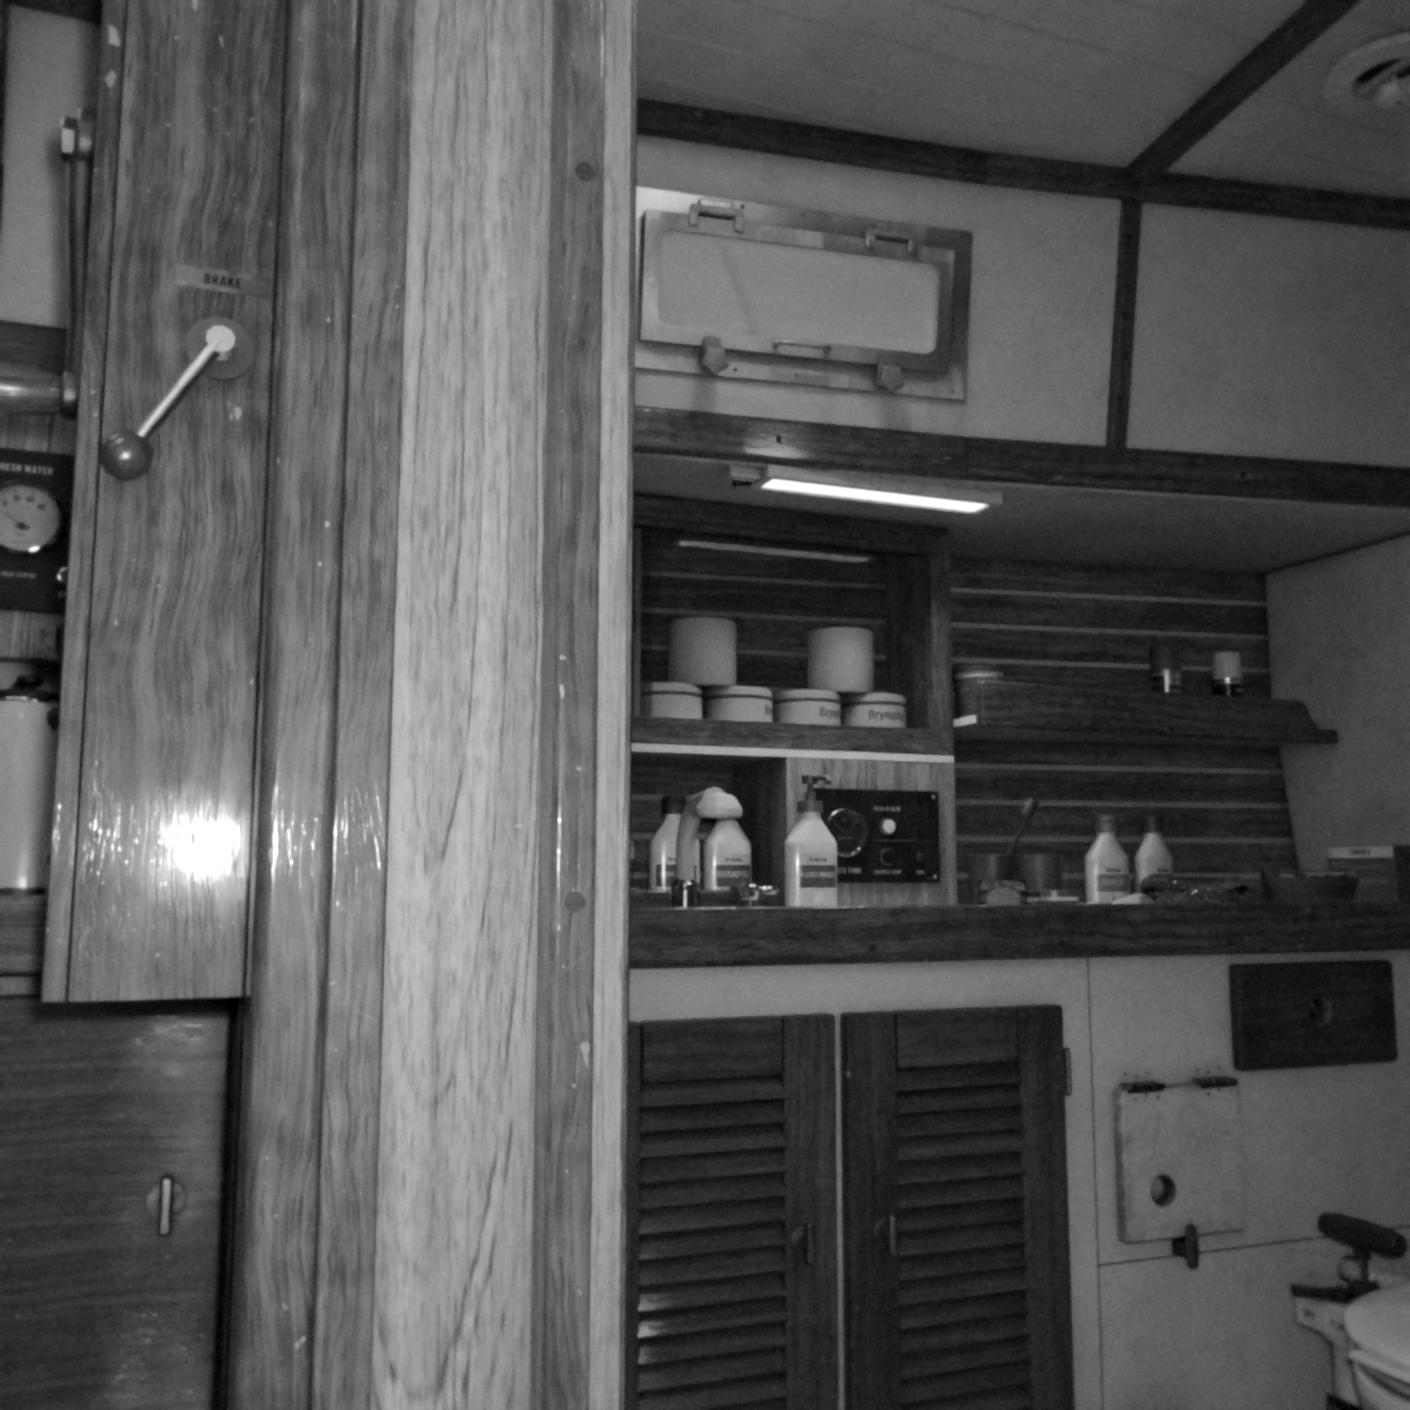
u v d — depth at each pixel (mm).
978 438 1813
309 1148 594
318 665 620
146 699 704
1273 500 1909
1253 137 1782
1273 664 2328
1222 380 1888
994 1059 1490
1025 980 1536
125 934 688
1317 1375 1621
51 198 1460
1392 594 2102
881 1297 1407
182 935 697
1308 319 1911
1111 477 1844
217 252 745
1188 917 1609
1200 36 1595
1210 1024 1624
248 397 742
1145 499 1894
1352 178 1873
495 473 664
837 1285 1394
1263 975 1641
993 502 1857
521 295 680
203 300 739
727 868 1899
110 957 684
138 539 712
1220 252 1880
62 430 1466
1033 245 1826
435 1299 608
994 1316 1453
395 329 648
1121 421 1854
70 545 700
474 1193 620
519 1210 626
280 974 598
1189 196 1851
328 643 623
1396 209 1917
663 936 1365
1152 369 1866
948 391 1799
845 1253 1407
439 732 639
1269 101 1713
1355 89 1704
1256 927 1644
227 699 719
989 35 1585
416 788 632
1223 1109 1596
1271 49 1591
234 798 715
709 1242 1351
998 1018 1498
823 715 2012
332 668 623
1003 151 1798
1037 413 1835
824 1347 1378
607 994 654
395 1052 614
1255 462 1892
